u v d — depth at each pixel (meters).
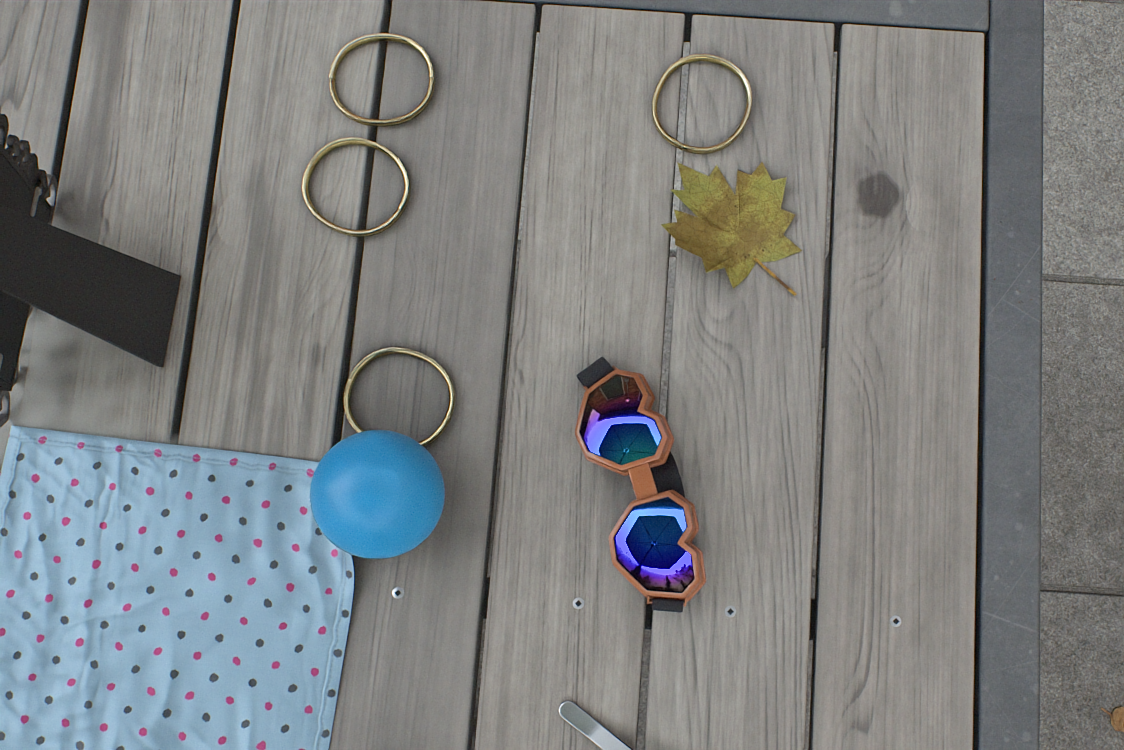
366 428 0.634
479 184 0.660
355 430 0.634
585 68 0.674
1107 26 1.488
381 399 0.637
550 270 0.651
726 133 0.668
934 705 0.610
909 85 0.674
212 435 0.632
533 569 0.621
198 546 0.619
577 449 0.633
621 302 0.648
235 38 0.686
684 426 0.636
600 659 0.613
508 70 0.673
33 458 0.627
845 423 0.637
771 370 0.643
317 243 0.653
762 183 0.659
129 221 0.654
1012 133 0.669
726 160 0.665
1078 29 1.487
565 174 0.662
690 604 0.619
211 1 0.679
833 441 0.635
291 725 0.604
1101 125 1.464
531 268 0.651
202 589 0.615
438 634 0.614
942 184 0.663
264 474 0.627
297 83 0.670
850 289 0.651
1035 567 0.624
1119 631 1.349
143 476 0.626
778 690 0.611
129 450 0.628
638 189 0.660
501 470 0.631
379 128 0.666
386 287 0.649
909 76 0.675
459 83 0.671
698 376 0.641
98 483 0.625
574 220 0.657
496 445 0.639
